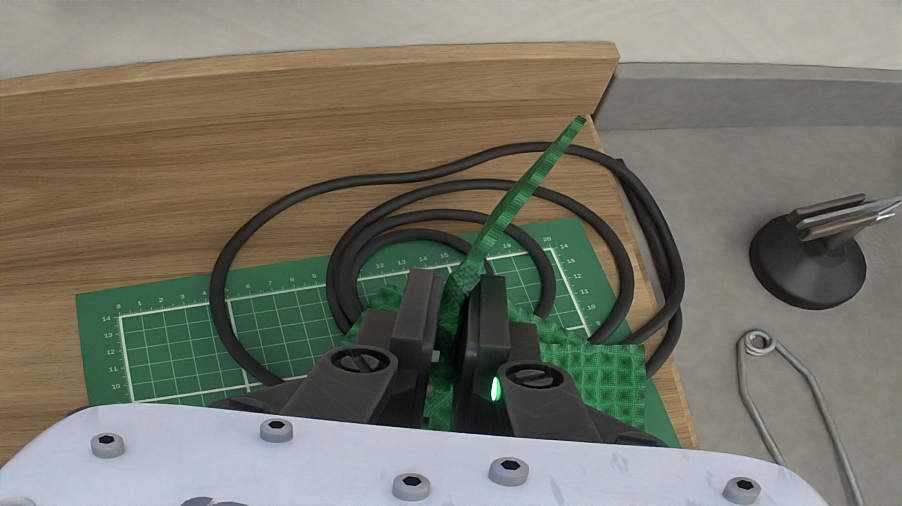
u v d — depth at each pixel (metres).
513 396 0.115
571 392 0.118
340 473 0.079
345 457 0.083
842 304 0.392
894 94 0.428
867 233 0.420
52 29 0.310
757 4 0.355
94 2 0.299
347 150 0.396
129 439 0.082
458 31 0.358
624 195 0.418
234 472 0.077
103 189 0.371
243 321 0.336
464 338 0.145
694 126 0.447
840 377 0.368
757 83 0.405
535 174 0.174
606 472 0.085
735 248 0.406
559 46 0.369
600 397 0.318
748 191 0.428
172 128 0.382
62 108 0.348
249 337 0.333
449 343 0.154
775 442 0.347
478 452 0.087
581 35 0.371
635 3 0.349
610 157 0.399
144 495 0.070
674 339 0.345
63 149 0.383
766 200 0.426
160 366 0.321
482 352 0.128
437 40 0.363
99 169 0.378
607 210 0.388
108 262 0.350
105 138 0.381
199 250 0.357
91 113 0.357
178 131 0.386
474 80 0.376
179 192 0.374
